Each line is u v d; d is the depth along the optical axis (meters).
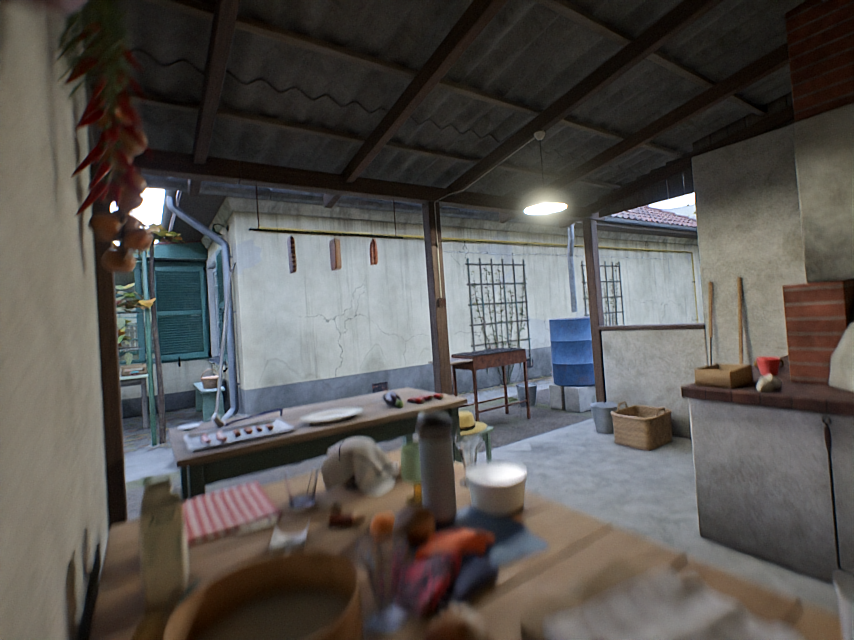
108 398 2.257
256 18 1.879
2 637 0.392
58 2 0.259
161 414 5.085
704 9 1.984
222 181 2.699
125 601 0.801
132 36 1.906
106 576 0.889
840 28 2.226
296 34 1.953
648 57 2.482
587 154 3.775
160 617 0.653
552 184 3.916
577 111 3.033
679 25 2.060
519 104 2.752
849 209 2.221
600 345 4.642
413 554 0.891
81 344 0.971
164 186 2.902
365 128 2.858
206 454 1.810
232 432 2.092
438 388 3.481
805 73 2.350
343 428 2.152
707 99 2.829
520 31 2.227
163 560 0.778
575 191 4.546
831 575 1.848
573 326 5.236
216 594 0.688
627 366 4.379
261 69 2.221
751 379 2.299
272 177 2.791
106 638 0.705
